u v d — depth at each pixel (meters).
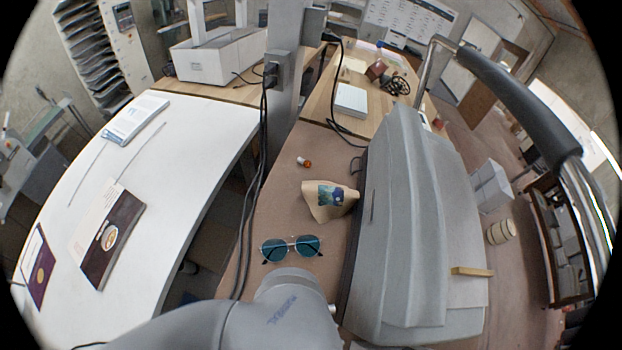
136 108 0.543
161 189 0.398
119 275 0.247
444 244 0.156
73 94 0.863
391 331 0.140
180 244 0.333
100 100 1.204
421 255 0.148
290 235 0.390
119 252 0.277
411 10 2.215
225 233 0.976
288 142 0.553
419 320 0.110
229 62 0.650
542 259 1.206
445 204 0.243
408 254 0.155
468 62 0.130
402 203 0.206
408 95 0.936
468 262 0.186
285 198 0.442
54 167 0.619
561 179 1.052
